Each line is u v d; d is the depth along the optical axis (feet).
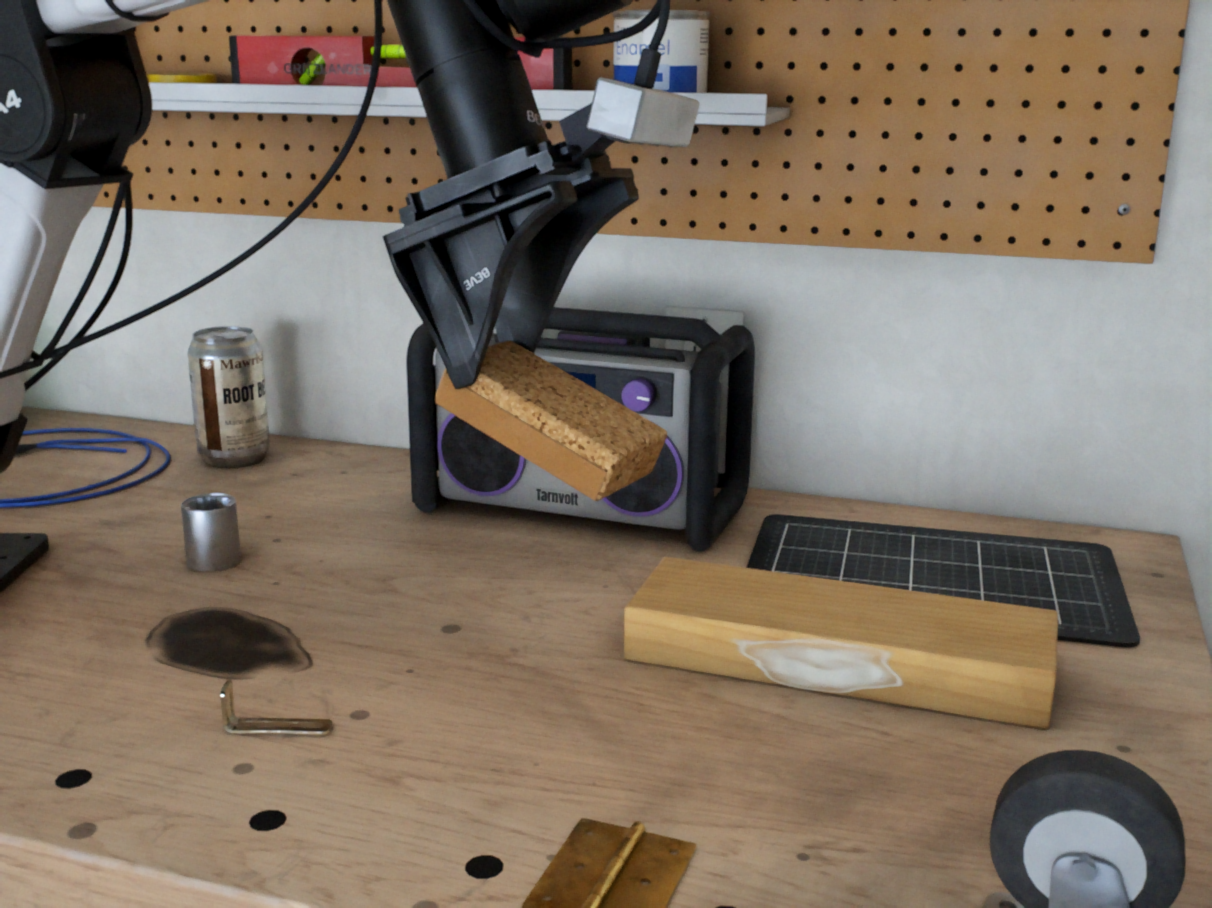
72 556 3.227
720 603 2.684
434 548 3.288
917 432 3.559
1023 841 1.736
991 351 3.432
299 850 2.073
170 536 3.358
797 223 3.409
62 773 2.285
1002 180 3.217
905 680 2.505
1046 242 3.227
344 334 4.044
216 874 2.013
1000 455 3.506
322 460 3.959
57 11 2.311
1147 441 3.373
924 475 3.589
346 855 2.061
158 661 2.692
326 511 3.538
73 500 3.600
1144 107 3.068
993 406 3.473
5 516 3.491
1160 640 2.807
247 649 2.740
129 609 2.933
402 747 2.373
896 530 3.392
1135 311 3.289
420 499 3.485
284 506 3.574
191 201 3.978
